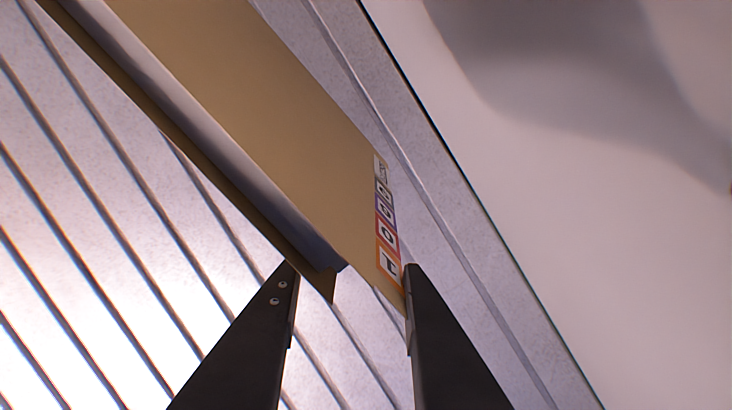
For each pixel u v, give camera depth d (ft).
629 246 1.182
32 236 2.137
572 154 1.179
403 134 2.217
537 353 2.324
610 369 1.905
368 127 2.205
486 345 2.305
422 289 0.635
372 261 0.637
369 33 2.179
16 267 2.140
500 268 2.286
